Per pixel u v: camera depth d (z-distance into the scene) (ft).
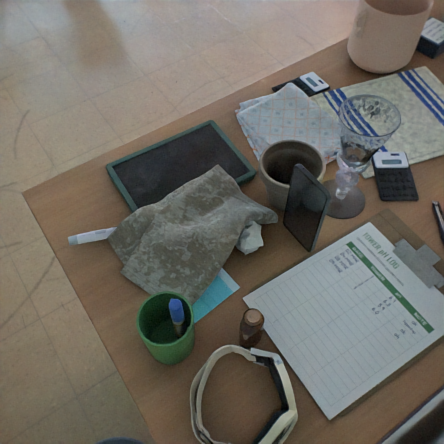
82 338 4.874
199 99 7.018
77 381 4.620
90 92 7.140
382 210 2.734
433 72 3.452
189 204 2.681
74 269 2.535
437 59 3.540
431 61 3.527
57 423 4.397
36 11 8.447
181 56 7.627
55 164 6.294
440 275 2.466
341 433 2.043
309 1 8.503
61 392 4.561
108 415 4.432
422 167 2.920
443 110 3.196
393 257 2.534
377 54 3.263
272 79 3.438
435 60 3.534
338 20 8.141
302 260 2.534
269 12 8.319
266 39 7.857
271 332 2.297
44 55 7.690
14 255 5.473
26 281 5.272
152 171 2.878
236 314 2.368
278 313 2.354
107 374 4.654
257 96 3.333
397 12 3.446
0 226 5.716
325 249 2.569
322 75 3.454
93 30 8.080
